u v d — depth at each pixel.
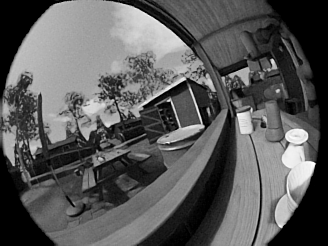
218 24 0.940
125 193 1.398
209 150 0.224
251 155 0.226
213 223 0.096
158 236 0.060
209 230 0.084
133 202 0.121
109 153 1.998
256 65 0.328
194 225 0.158
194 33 1.282
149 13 0.839
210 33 1.216
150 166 2.391
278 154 0.127
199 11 0.756
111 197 1.295
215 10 0.643
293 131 0.075
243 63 1.821
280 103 1.971
